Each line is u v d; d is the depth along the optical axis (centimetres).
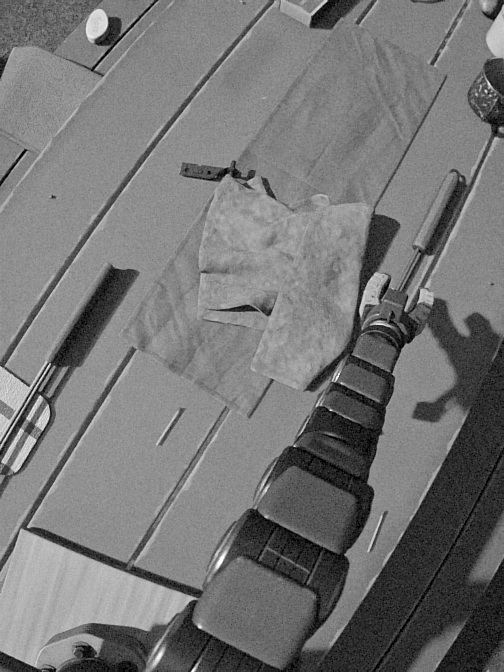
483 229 77.5
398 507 69.6
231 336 73.1
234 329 73.3
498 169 79.6
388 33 84.1
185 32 83.0
